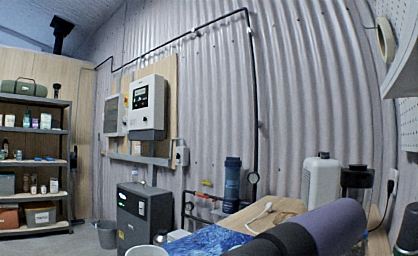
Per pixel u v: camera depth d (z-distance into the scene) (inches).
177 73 64.67
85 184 112.05
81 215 108.74
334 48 29.71
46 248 70.24
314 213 5.23
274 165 39.46
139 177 78.06
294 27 36.65
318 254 4.02
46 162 83.39
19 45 163.52
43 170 97.39
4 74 85.86
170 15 69.32
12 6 108.49
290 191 36.38
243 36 46.68
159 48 73.17
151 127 61.91
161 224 58.41
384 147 20.76
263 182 41.29
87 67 116.12
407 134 8.80
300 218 5.14
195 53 60.10
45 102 93.46
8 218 71.67
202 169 55.31
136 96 69.38
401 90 6.16
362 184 14.05
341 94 29.03
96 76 118.93
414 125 7.12
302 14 34.82
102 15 114.94
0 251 58.98
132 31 90.28
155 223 56.96
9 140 87.08
